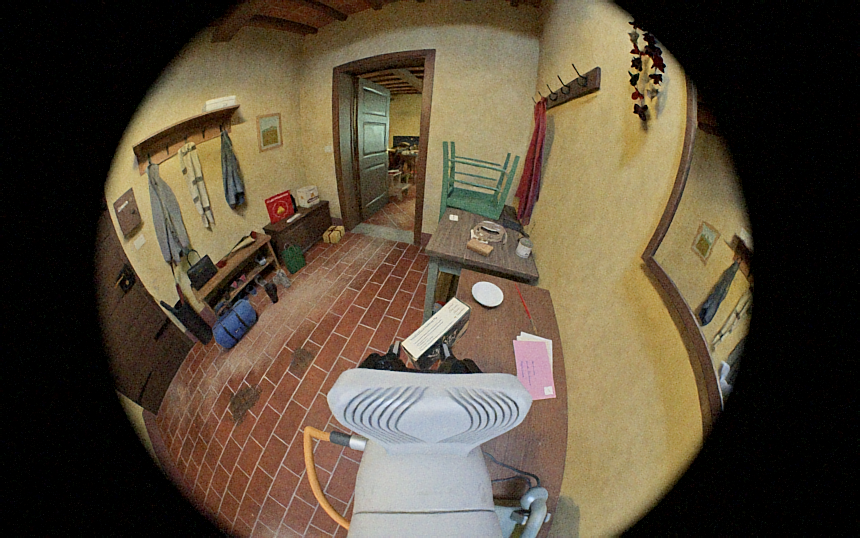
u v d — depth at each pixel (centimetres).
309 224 193.1
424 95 115.5
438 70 97.0
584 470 12.4
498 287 63.2
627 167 22.6
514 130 117.0
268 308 133.6
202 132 45.6
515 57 69.5
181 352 59.5
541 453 22.3
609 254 32.3
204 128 43.6
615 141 24.5
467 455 5.9
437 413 5.6
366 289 164.7
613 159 27.5
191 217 69.6
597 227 38.3
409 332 135.0
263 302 137.4
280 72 79.5
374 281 173.3
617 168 26.7
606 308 30.3
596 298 35.2
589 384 27.1
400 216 286.9
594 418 19.9
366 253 206.4
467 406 5.7
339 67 100.2
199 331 77.9
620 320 24.5
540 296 60.7
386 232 245.0
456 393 6.2
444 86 107.0
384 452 6.0
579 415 24.8
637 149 17.1
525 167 86.8
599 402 21.2
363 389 6.0
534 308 56.2
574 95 36.6
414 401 5.9
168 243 46.0
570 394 32.0
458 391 6.4
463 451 5.8
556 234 66.1
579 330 39.1
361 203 244.5
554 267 63.9
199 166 57.3
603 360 25.9
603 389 22.0
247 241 124.6
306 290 156.3
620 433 11.2
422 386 6.5
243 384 77.1
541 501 8.7
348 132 168.3
